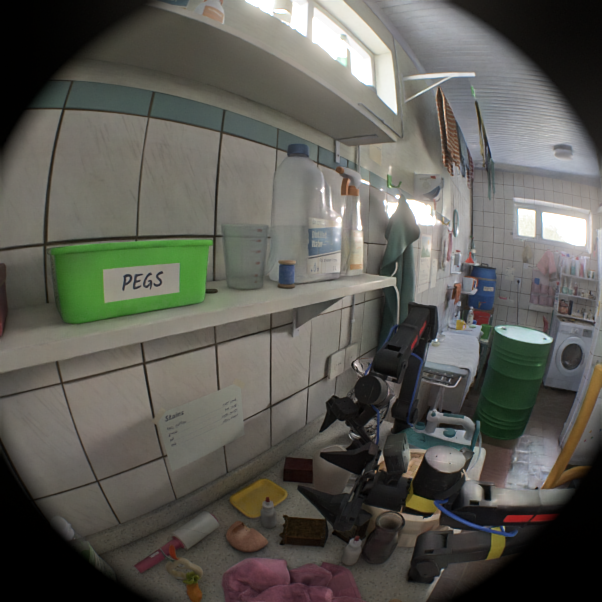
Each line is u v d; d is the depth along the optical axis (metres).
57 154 0.275
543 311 2.949
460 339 1.954
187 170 0.462
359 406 0.646
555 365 2.583
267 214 0.632
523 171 2.875
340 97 0.508
